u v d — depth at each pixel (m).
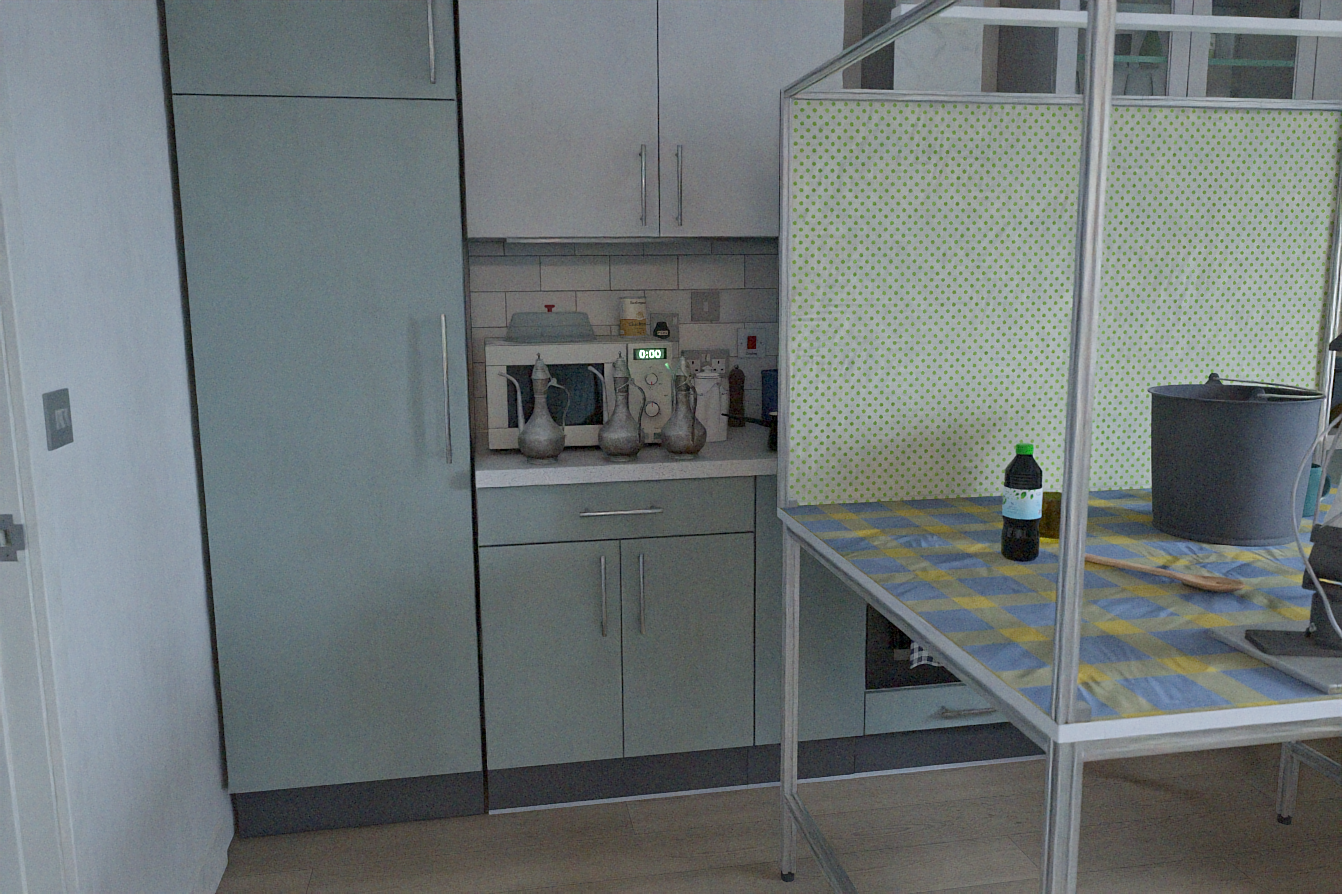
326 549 2.390
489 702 2.519
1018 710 1.231
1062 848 1.181
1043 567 1.750
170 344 2.176
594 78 2.575
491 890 2.306
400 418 2.374
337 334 2.320
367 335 2.332
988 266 2.224
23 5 1.514
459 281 2.350
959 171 2.179
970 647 1.381
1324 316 2.388
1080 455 1.101
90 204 1.750
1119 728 1.158
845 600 2.647
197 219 2.231
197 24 2.172
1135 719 1.160
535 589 2.495
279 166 2.244
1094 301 1.071
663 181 2.645
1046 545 1.890
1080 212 1.067
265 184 2.244
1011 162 2.196
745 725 2.651
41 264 1.542
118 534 1.823
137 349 1.963
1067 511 1.111
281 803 2.531
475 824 2.584
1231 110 2.267
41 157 1.557
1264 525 1.858
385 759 2.494
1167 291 2.308
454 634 2.476
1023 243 2.230
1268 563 1.762
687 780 2.717
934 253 2.198
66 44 1.671
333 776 2.477
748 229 2.704
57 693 1.498
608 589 2.528
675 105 2.621
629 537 2.518
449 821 2.599
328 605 2.411
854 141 2.130
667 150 2.635
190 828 2.187
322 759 2.466
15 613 1.460
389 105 2.265
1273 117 2.287
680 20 2.590
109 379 1.808
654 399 2.644
